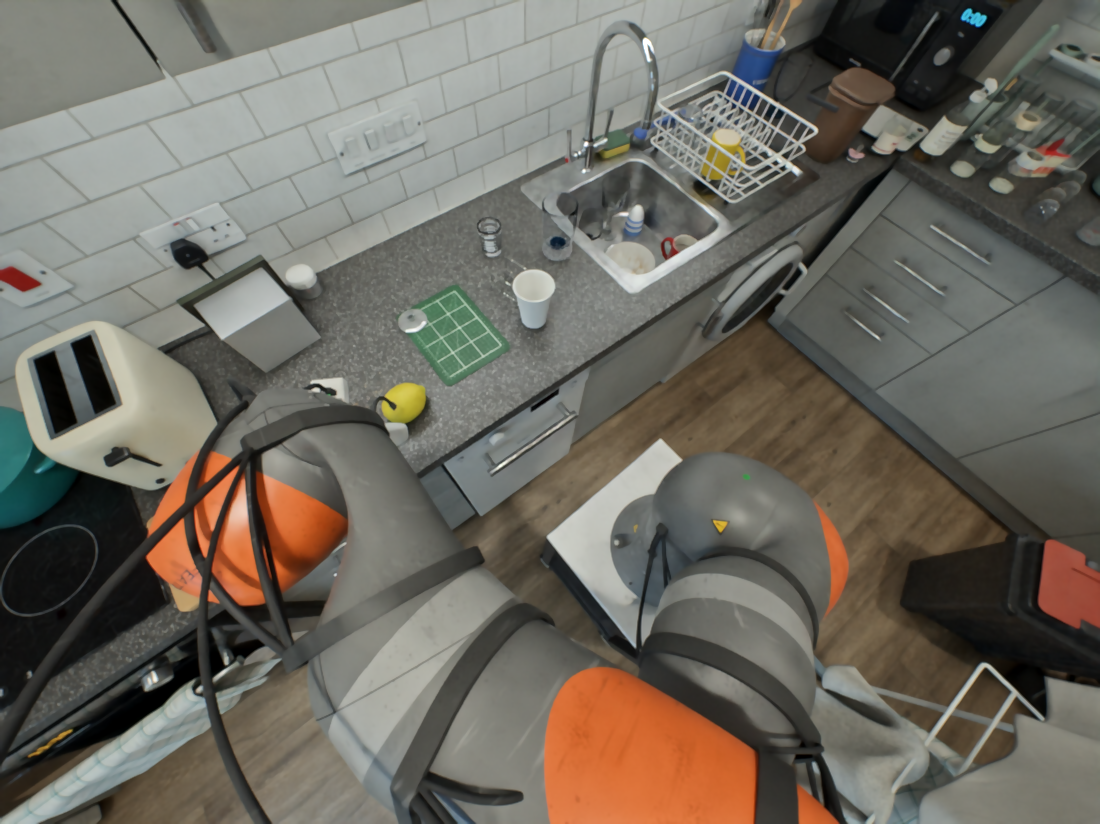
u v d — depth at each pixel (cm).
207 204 76.1
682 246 121.8
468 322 94.4
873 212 141.3
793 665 30.3
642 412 186.9
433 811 18.4
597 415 153.5
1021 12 118.4
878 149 121.5
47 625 66.7
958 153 125.7
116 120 61.3
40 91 36.0
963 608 130.5
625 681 22.5
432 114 88.9
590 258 103.9
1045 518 150.6
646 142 124.2
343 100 77.0
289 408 29.7
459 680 21.1
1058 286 115.4
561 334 93.9
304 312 94.7
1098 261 107.9
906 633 151.6
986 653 146.7
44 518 73.6
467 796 18.1
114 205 68.3
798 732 28.6
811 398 192.2
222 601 23.9
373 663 22.1
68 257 69.6
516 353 91.5
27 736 63.0
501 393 87.2
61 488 74.1
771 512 47.5
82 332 68.7
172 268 80.4
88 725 72.6
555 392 99.9
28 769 71.3
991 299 128.7
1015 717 65.5
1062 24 123.3
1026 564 119.1
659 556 67.2
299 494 29.1
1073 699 63.1
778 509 47.6
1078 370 121.6
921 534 167.0
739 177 119.1
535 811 17.6
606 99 115.1
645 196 126.8
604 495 92.8
